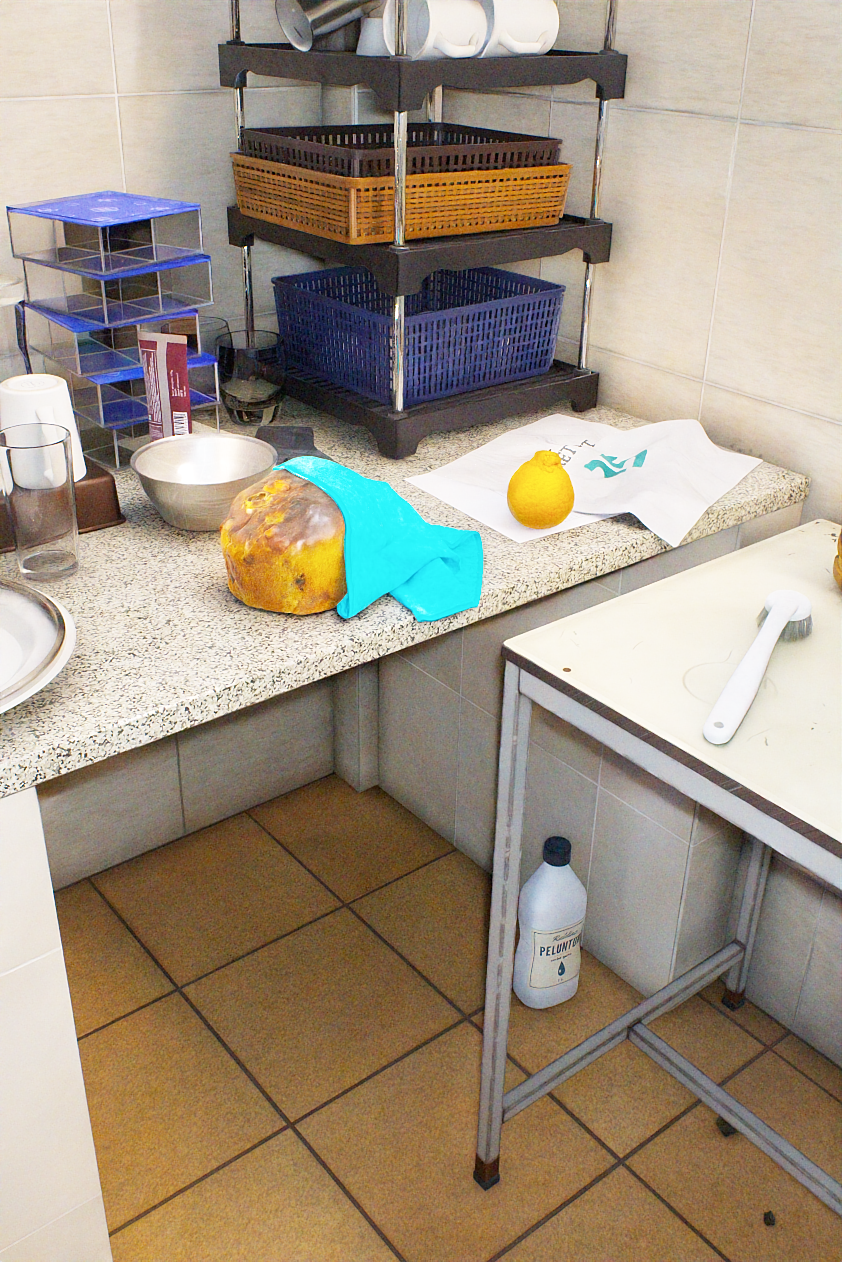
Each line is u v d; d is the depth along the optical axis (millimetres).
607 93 1403
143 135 1543
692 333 1479
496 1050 1347
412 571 1115
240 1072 1607
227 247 1678
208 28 1543
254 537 1047
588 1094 1585
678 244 1458
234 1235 1399
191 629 1047
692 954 1689
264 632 1045
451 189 1377
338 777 2206
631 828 1656
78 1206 1097
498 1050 1350
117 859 1974
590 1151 1507
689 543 1426
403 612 1082
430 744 2003
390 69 1226
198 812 2046
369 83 1258
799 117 1286
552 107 1555
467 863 1997
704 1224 1421
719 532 1385
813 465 1395
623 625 1152
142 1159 1486
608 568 1222
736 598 1207
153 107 1538
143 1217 1417
